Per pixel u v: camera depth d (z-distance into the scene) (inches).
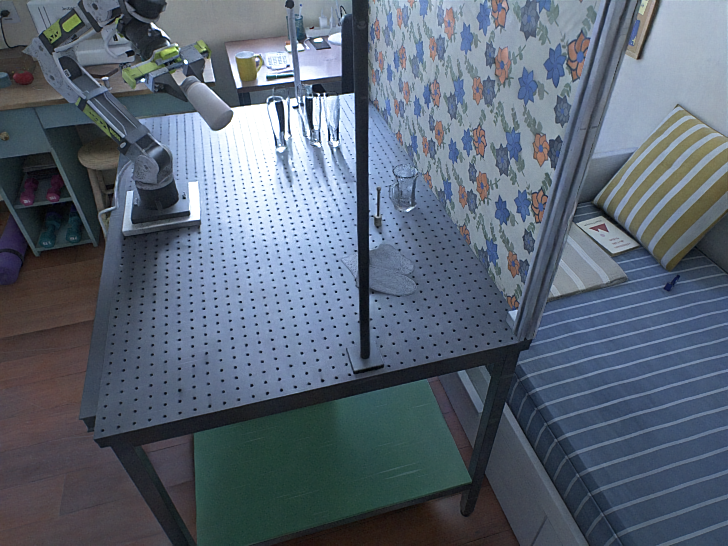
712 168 61.14
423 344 40.38
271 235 50.85
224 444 59.57
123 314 43.12
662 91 72.16
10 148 84.74
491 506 63.07
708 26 63.78
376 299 44.11
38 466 67.56
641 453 46.88
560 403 50.96
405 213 53.35
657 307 60.24
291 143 64.68
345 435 60.25
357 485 55.81
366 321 36.08
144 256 48.66
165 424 35.58
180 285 45.66
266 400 36.80
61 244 98.95
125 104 85.33
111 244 50.24
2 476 66.61
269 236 50.73
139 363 39.30
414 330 41.80
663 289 62.35
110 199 113.40
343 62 81.60
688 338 56.69
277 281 45.91
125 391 37.42
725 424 48.88
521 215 38.78
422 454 58.39
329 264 47.54
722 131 64.64
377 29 64.84
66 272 95.69
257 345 40.48
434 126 52.34
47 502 64.04
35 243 98.42
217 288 45.32
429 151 55.00
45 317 87.30
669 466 45.82
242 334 41.34
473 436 66.31
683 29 67.17
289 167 60.39
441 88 48.89
